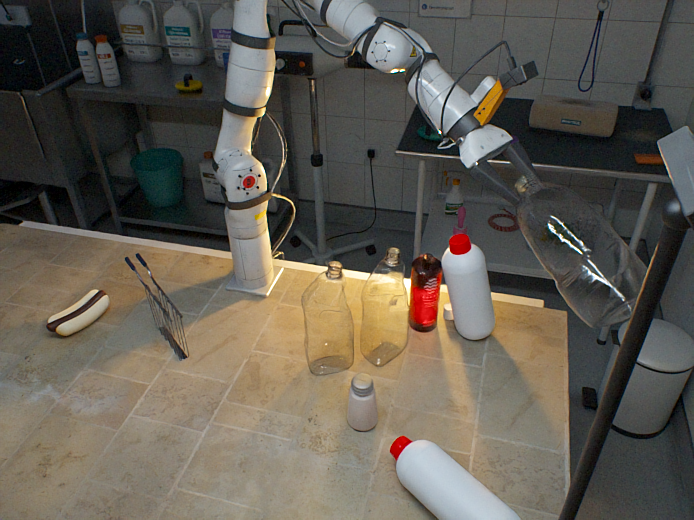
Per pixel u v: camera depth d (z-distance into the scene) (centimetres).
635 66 245.0
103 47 252.2
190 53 278.2
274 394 116.7
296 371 121.3
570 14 240.0
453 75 266.8
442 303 136.8
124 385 119.7
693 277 216.9
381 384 117.9
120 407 115.2
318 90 288.2
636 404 203.6
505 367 120.5
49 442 109.1
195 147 327.3
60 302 141.1
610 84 251.7
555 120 220.4
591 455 67.1
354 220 328.0
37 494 100.7
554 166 205.9
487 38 253.7
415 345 126.3
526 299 137.5
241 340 129.0
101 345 129.1
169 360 124.9
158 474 103.1
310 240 317.8
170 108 316.6
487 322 122.9
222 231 292.2
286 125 295.8
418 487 93.1
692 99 246.7
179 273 148.8
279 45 225.4
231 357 125.0
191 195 319.8
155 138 330.8
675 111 251.2
